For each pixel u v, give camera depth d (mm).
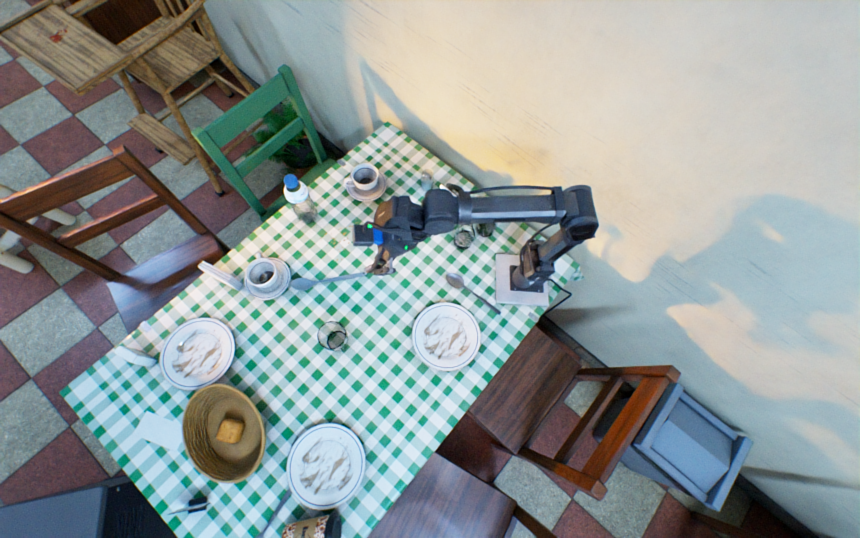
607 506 1591
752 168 702
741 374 1129
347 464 921
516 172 1177
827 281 760
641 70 710
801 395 1028
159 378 975
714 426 1327
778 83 591
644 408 905
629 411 941
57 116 2141
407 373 1015
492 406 1282
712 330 1079
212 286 1070
